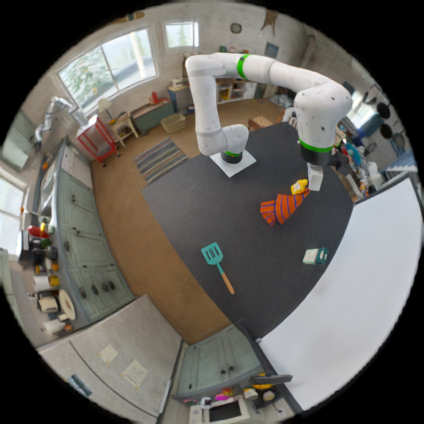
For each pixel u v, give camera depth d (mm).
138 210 1586
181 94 1893
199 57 203
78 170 1258
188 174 794
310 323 377
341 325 207
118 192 1659
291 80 166
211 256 661
